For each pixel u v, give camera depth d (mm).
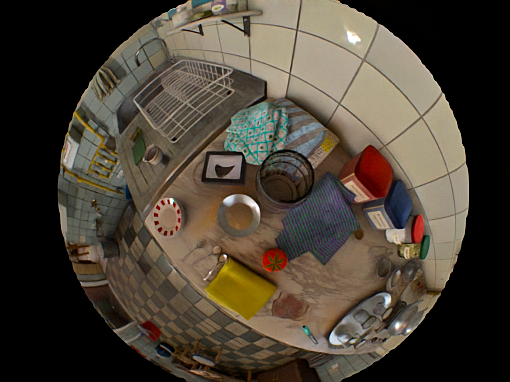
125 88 427
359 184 274
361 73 159
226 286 293
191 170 373
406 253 268
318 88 280
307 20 103
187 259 324
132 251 1102
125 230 1150
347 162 363
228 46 291
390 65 85
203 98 440
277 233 342
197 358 541
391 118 184
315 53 188
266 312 296
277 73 318
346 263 323
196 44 322
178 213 318
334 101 280
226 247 334
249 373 605
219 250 331
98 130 413
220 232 341
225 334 940
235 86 443
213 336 921
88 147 373
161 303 983
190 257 326
